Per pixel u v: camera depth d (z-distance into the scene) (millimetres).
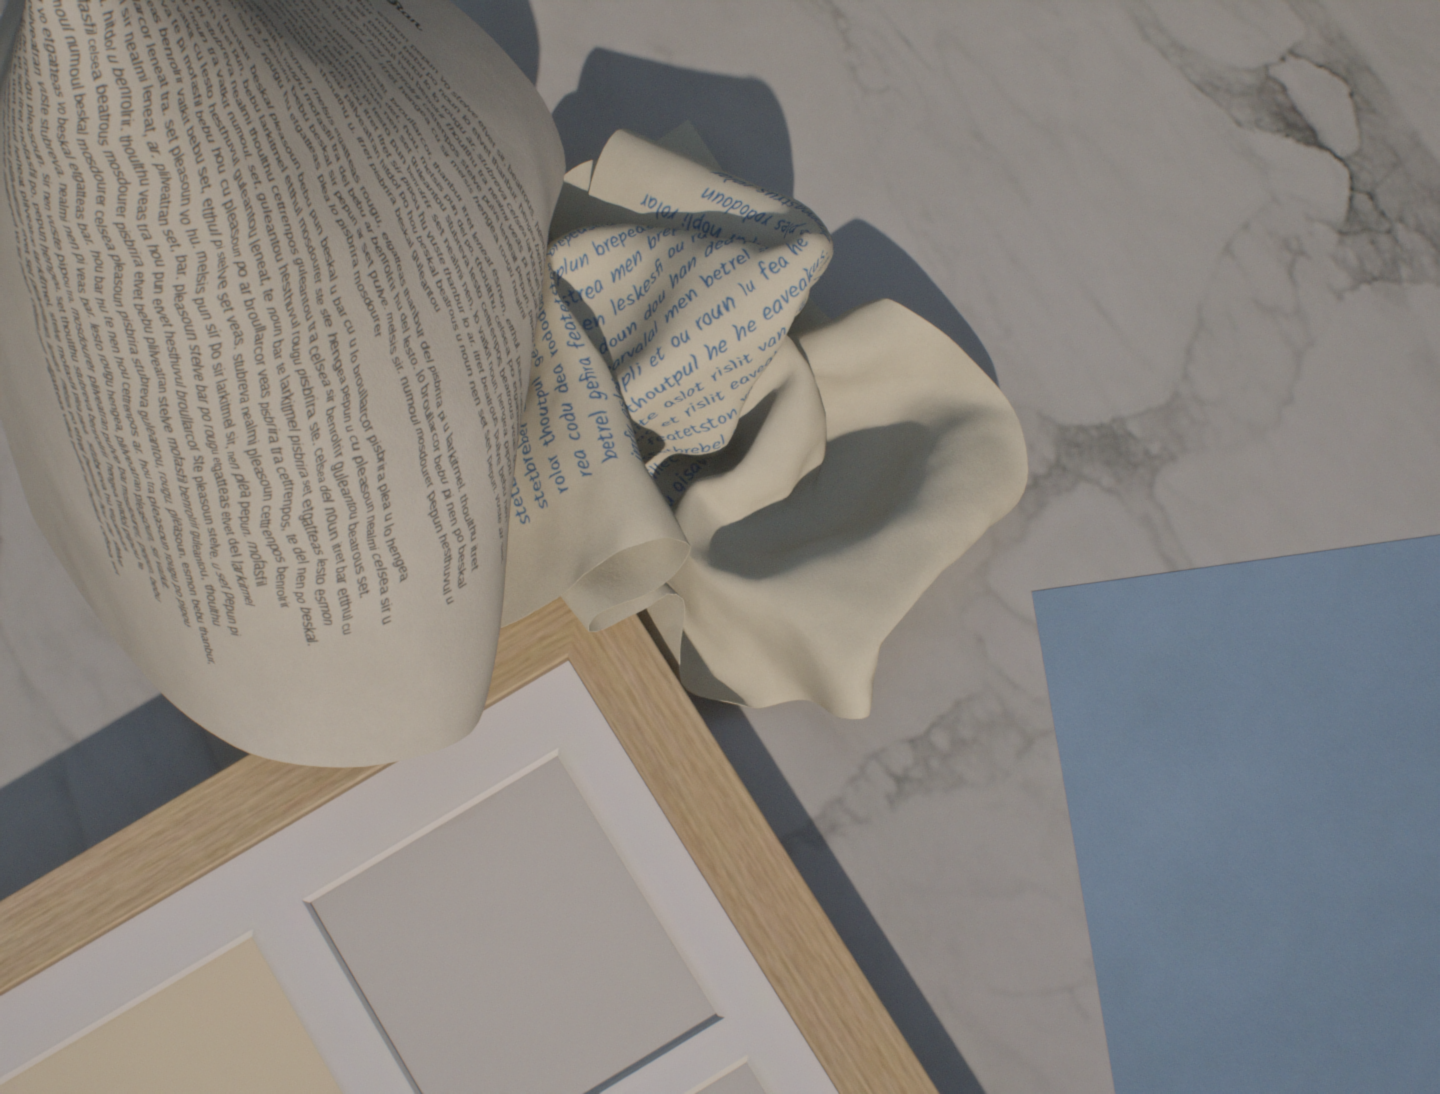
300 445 589
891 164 745
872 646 671
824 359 704
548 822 669
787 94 752
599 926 661
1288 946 681
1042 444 721
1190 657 704
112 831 695
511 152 658
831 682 675
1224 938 682
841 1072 645
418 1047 654
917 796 695
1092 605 708
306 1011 655
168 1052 654
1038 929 684
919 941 684
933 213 741
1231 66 753
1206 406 724
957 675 704
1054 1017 678
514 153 659
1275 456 719
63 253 561
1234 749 696
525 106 676
